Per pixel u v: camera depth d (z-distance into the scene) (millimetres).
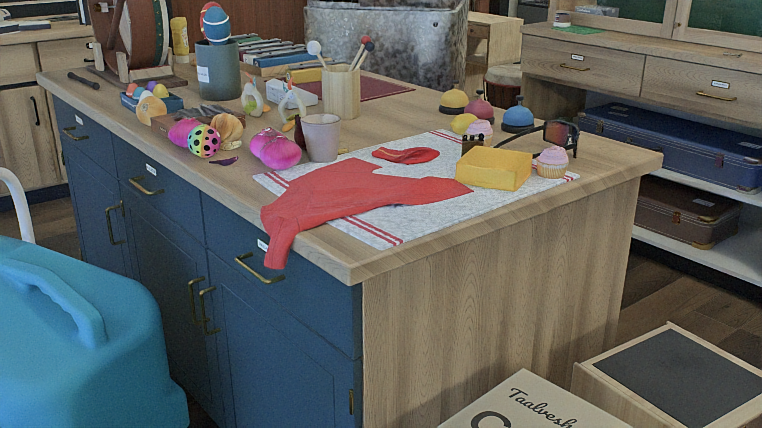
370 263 1090
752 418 1297
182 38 2373
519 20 4888
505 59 4923
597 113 3016
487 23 4741
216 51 1894
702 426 1273
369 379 1220
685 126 2841
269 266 1196
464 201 1287
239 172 1437
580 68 2833
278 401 1475
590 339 1667
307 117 1487
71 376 1368
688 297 2644
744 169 2518
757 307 2579
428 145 1582
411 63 3387
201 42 1967
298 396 1391
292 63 2278
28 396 1306
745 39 2500
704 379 1399
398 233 1162
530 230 1378
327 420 1317
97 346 1434
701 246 2755
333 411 1289
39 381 1327
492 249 1321
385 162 1478
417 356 1282
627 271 2830
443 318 1295
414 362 1282
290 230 1175
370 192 1305
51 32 3228
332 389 1270
